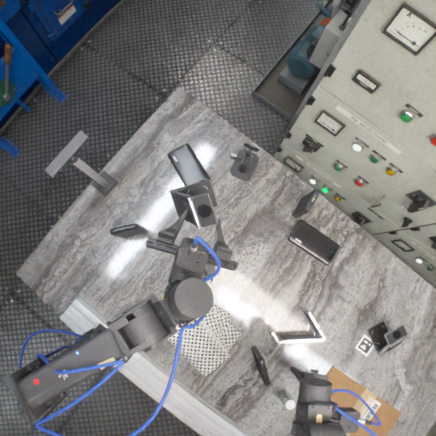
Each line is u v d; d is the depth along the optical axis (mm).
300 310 979
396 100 645
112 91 1962
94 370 478
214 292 980
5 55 1317
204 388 929
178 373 934
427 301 995
